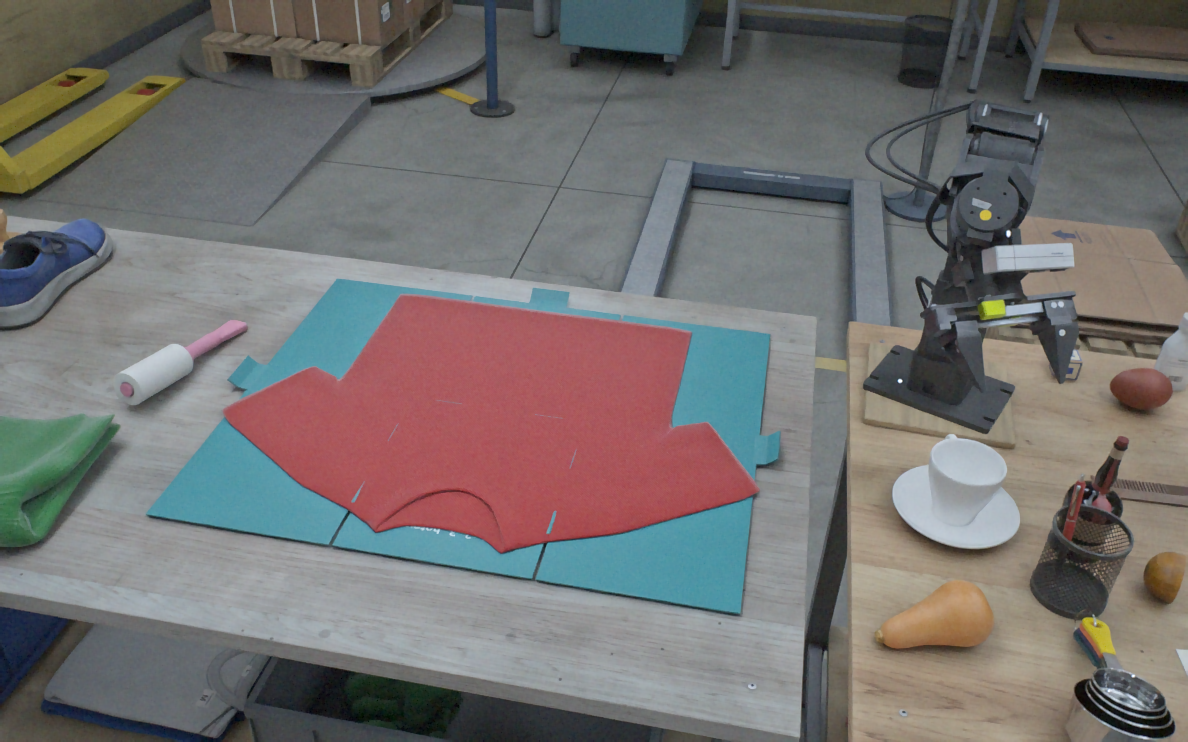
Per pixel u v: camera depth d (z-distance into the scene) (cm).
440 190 400.5
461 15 563.8
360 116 454.3
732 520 125.4
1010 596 117.4
